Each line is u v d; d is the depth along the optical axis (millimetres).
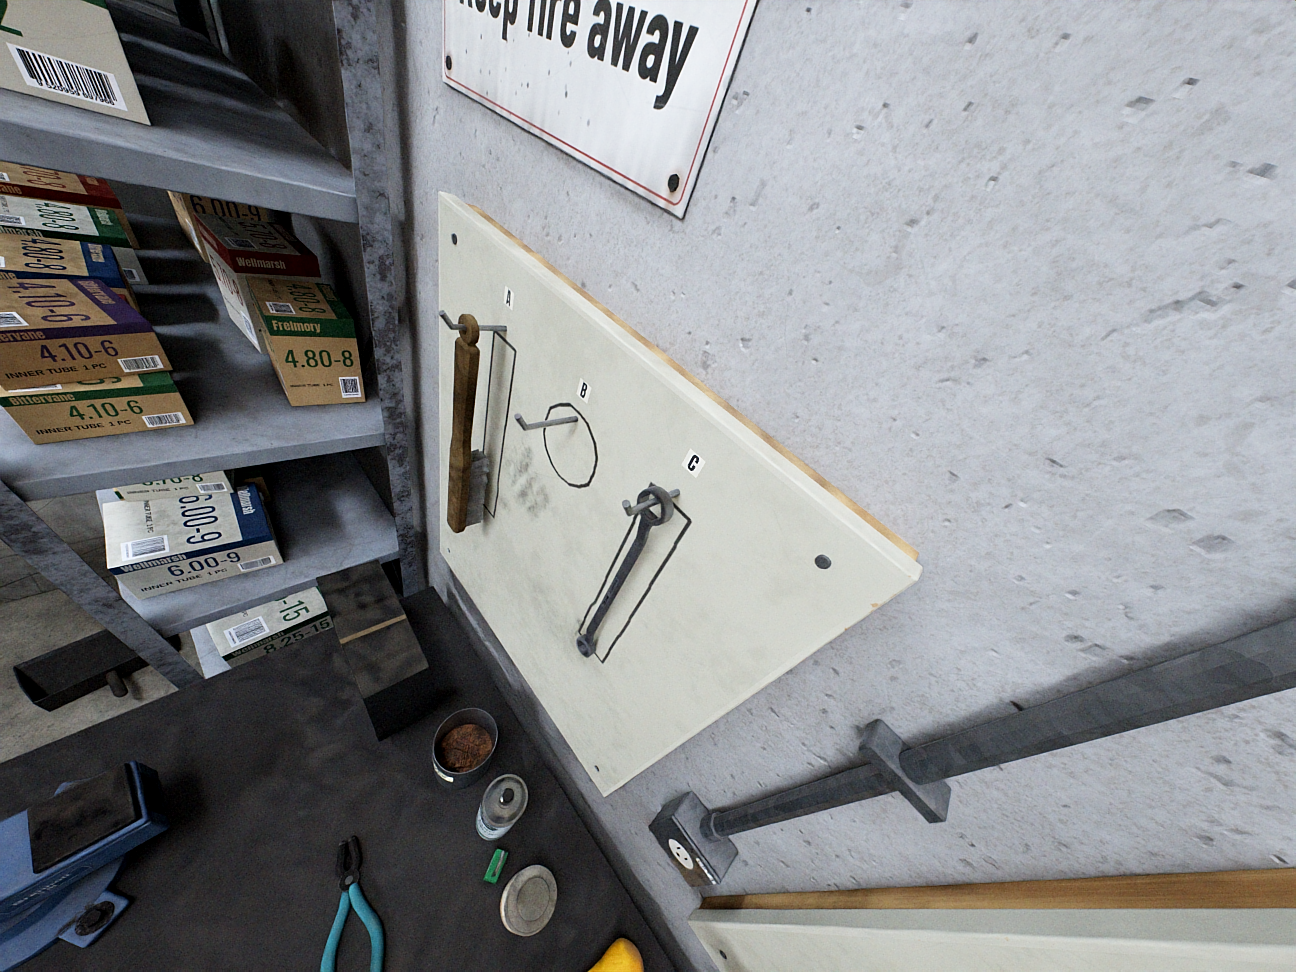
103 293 511
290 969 520
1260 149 131
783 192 228
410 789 685
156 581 696
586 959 621
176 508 735
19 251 588
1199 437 157
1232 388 149
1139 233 152
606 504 372
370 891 590
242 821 593
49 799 470
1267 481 150
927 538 234
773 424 276
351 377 698
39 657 1222
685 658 363
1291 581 153
